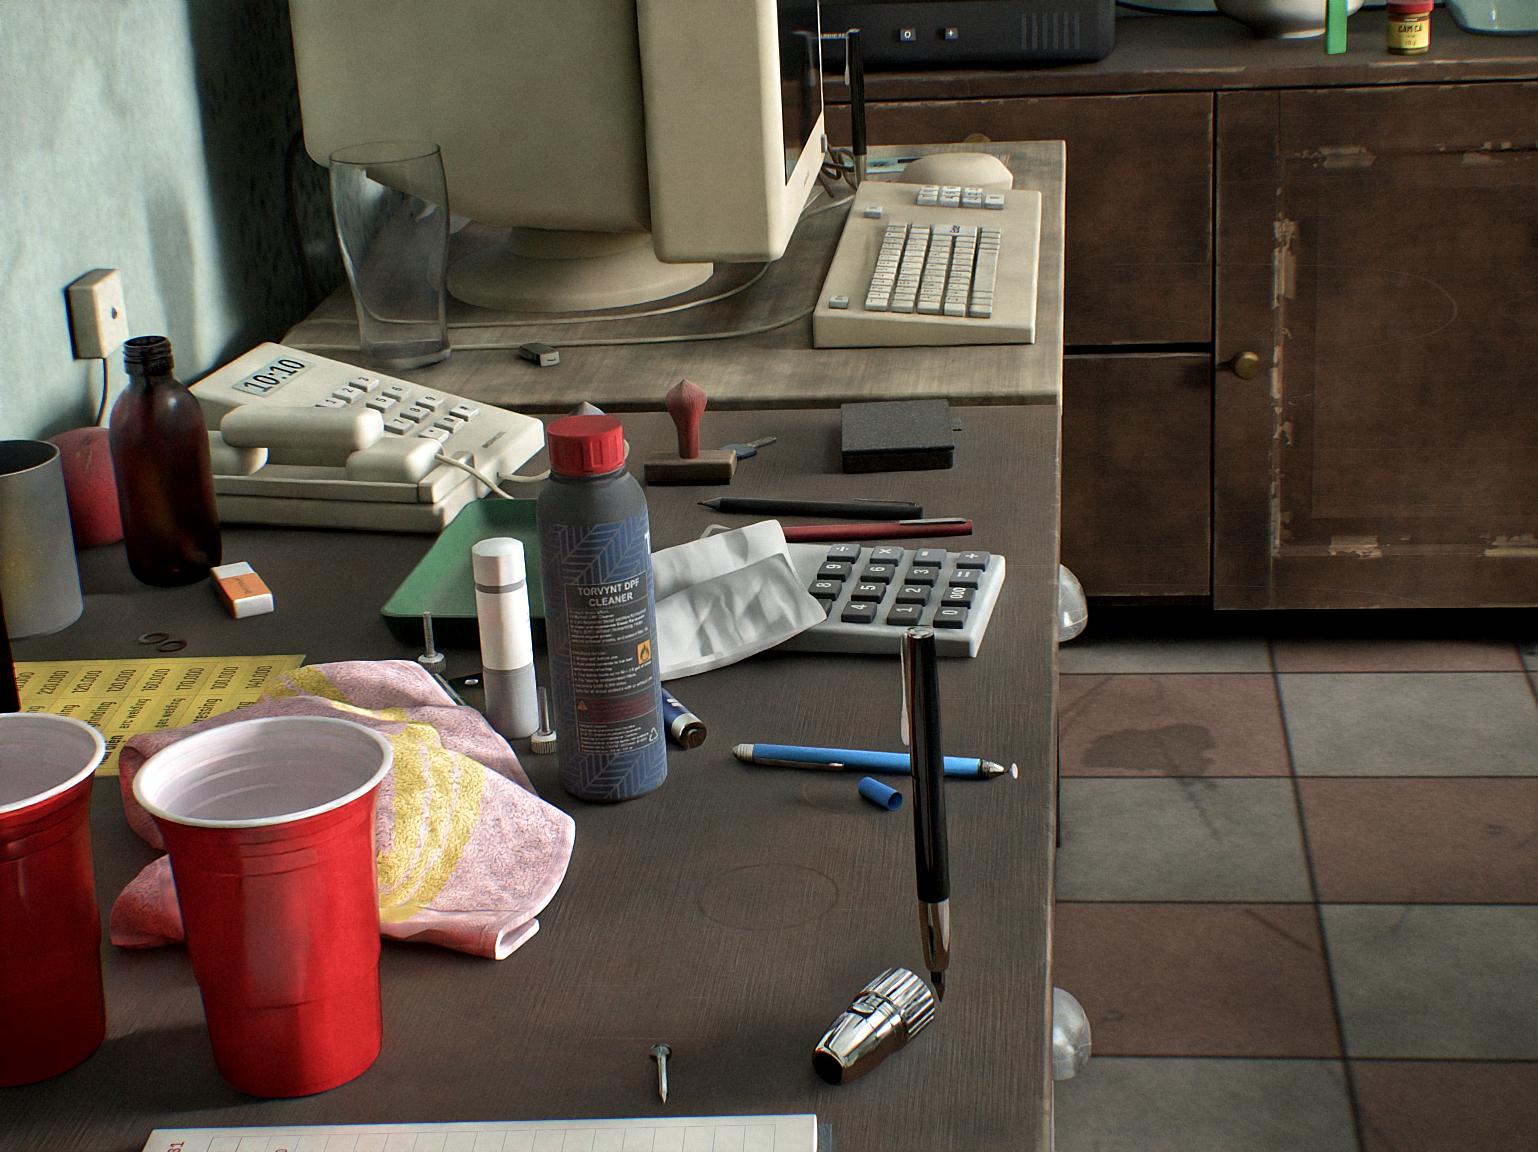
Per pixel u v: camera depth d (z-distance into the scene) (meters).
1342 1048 2.388
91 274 1.751
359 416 1.575
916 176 2.352
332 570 1.519
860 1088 0.962
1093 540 3.170
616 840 1.167
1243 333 3.060
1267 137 2.977
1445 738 3.004
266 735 1.005
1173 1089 2.339
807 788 1.207
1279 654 3.263
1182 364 3.081
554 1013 1.026
